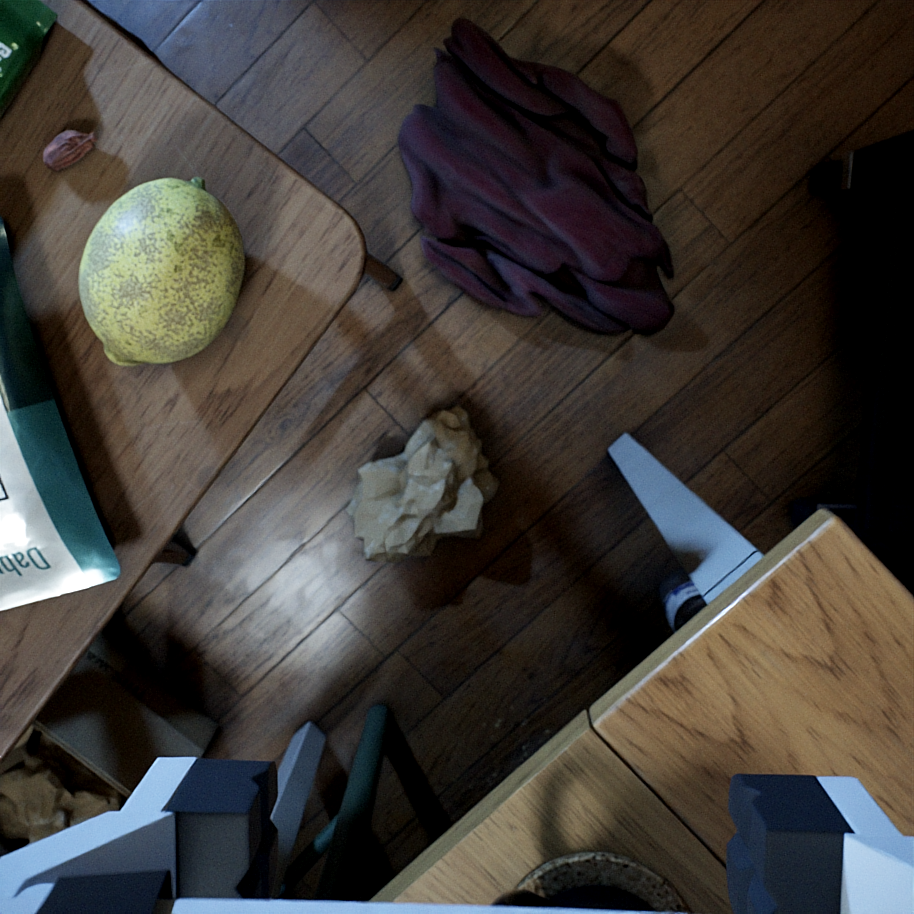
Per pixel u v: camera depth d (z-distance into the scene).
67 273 0.593
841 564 0.524
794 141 1.204
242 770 0.136
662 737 0.540
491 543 1.286
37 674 0.629
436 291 1.242
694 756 0.541
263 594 1.305
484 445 1.268
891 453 1.047
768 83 1.196
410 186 1.225
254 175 0.581
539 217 1.152
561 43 1.196
